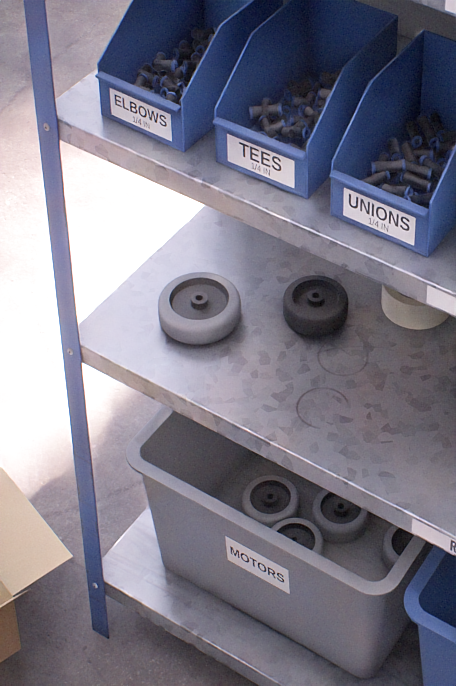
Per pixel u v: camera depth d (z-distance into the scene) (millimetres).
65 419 2743
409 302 2091
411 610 2005
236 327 2089
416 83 1836
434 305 1651
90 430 2725
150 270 2174
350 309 2134
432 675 2076
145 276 2163
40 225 3181
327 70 1931
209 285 2119
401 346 2080
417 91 1846
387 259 1666
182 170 1773
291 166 1730
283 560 2123
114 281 3054
